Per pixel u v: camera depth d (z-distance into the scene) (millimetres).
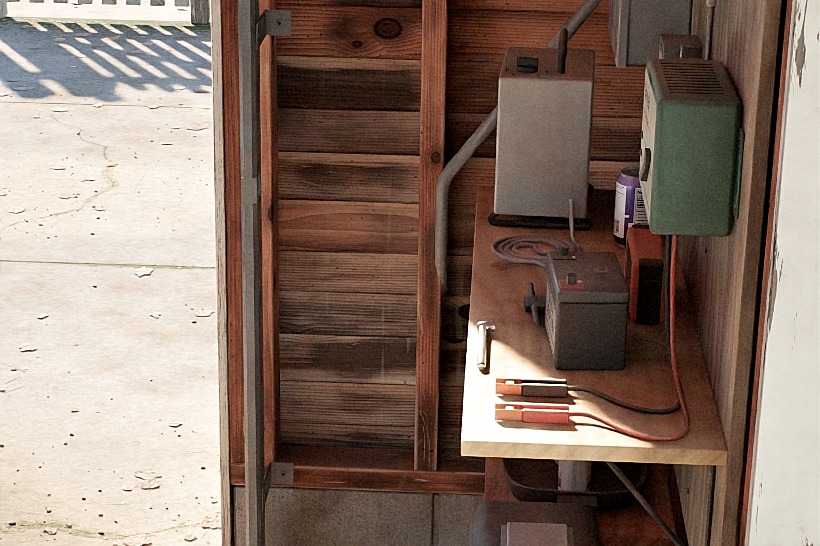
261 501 3311
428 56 3138
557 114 2739
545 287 2571
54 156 6307
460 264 3357
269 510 3441
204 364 4614
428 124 3177
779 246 1885
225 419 3378
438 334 3306
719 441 2105
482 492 3403
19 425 4258
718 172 2068
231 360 3344
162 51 7792
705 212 2085
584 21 3069
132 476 4020
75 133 6581
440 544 3448
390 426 3471
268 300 3300
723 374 2148
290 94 3270
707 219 2087
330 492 3422
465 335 3406
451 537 3442
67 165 6209
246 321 3183
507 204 2794
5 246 5427
